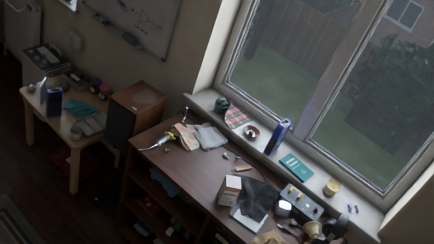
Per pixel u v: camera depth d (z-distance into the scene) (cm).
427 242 149.9
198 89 207.9
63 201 232.0
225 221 153.5
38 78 253.8
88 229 222.7
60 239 211.4
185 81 204.9
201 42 187.9
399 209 154.2
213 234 162.8
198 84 204.1
